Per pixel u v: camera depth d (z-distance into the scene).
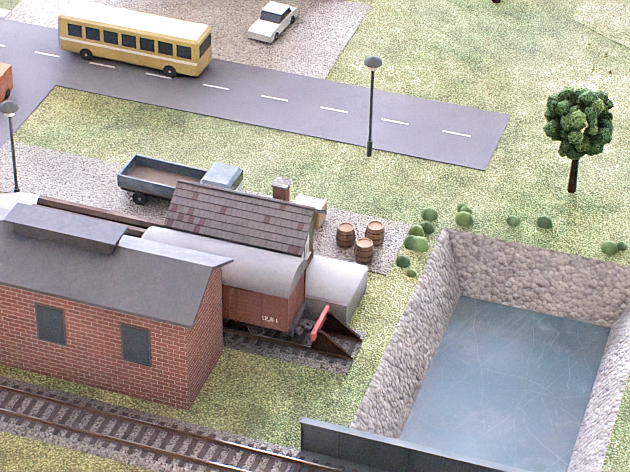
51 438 0.960
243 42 1.317
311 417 0.980
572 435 1.014
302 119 1.231
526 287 1.112
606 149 1.210
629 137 1.223
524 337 1.087
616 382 1.017
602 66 1.302
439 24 1.348
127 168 1.147
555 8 1.373
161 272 0.956
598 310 1.100
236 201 1.040
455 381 1.051
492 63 1.302
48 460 0.947
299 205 1.031
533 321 1.100
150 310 0.946
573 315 1.103
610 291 1.100
